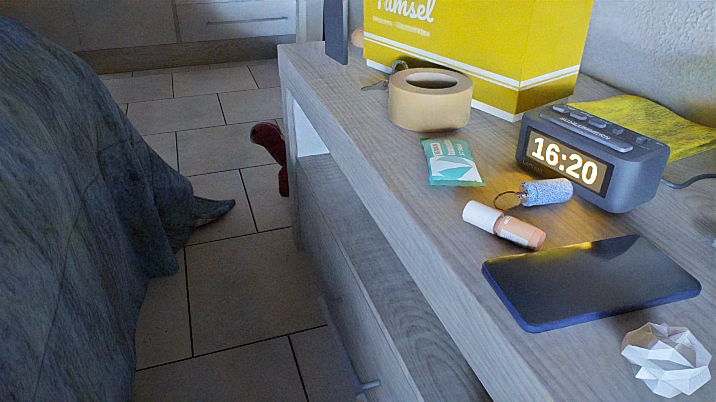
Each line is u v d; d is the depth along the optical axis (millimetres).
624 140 451
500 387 339
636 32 720
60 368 508
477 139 586
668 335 288
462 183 476
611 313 335
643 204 467
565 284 355
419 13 695
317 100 705
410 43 729
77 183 732
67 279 594
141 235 986
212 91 2056
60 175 652
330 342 915
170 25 2229
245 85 2122
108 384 649
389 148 563
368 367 731
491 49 616
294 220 1105
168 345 903
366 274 701
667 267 373
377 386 700
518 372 314
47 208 584
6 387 388
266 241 1178
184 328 939
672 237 421
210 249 1148
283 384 835
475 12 618
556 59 626
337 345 736
